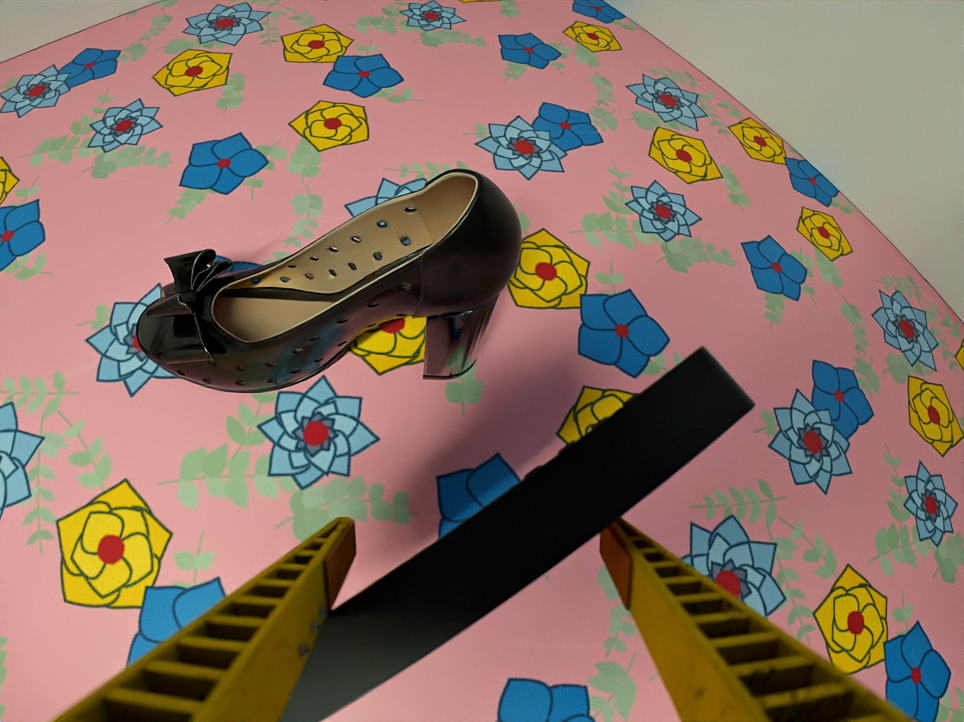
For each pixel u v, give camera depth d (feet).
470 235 0.716
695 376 0.440
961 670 0.961
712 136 1.646
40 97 1.298
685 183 1.505
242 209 1.212
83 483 0.880
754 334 1.289
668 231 1.399
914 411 1.277
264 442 0.980
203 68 1.430
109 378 0.978
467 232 0.712
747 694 0.214
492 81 1.577
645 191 1.456
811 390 1.242
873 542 1.079
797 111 1.627
